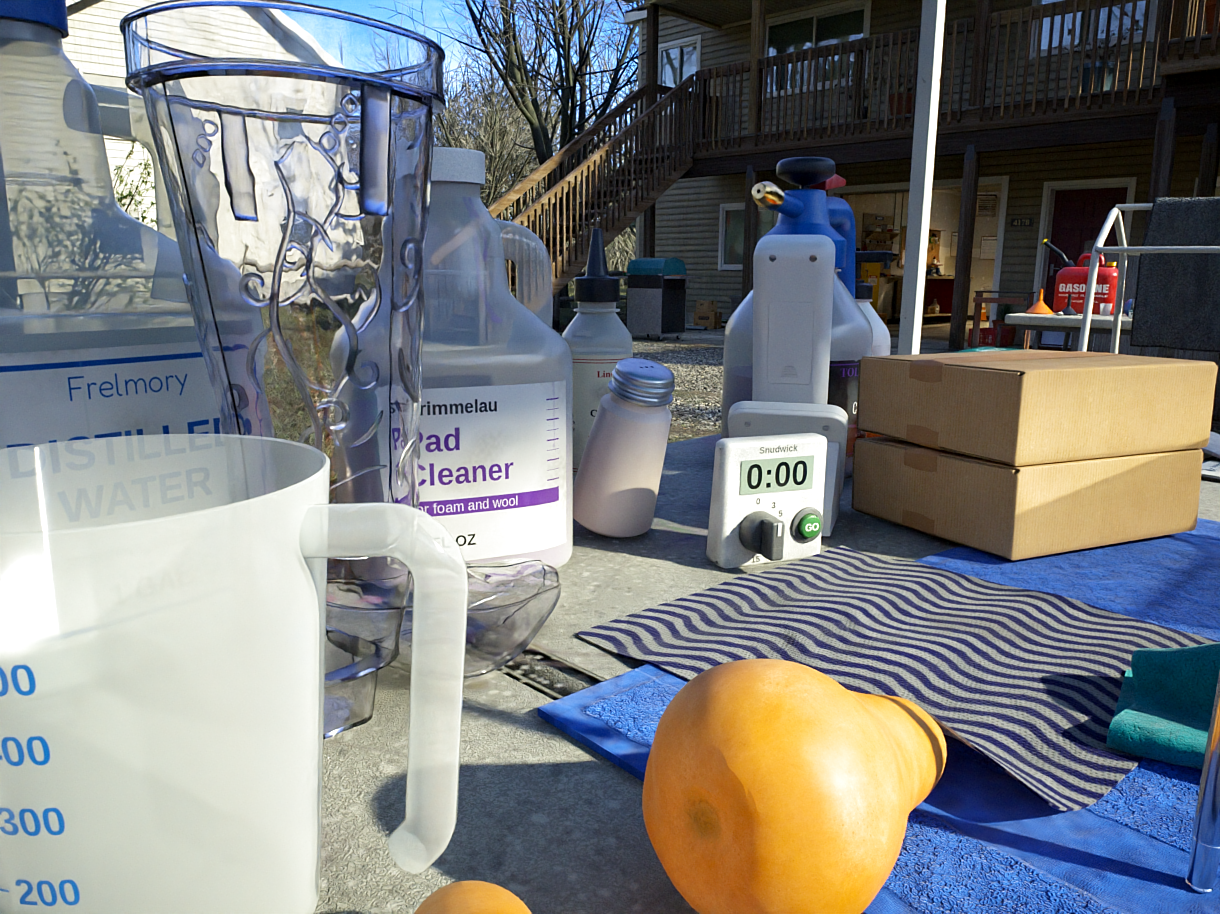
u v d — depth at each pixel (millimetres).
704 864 203
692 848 206
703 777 204
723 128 14793
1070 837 257
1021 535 496
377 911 231
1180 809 270
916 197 1685
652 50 13406
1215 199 2240
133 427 347
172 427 360
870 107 10995
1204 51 6947
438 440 444
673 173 12906
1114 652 381
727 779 200
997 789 281
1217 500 665
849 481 720
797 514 511
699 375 7980
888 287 16181
